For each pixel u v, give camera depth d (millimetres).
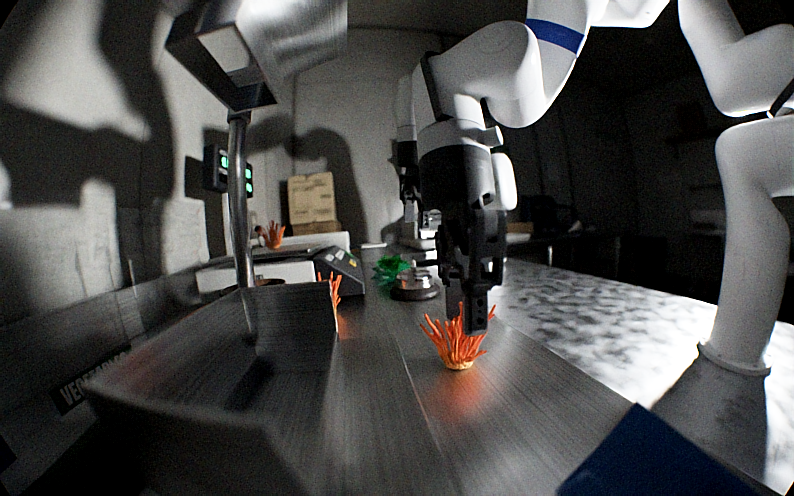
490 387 179
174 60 306
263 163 1069
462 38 1775
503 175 662
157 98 295
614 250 1737
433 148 193
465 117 184
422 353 256
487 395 169
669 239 1988
